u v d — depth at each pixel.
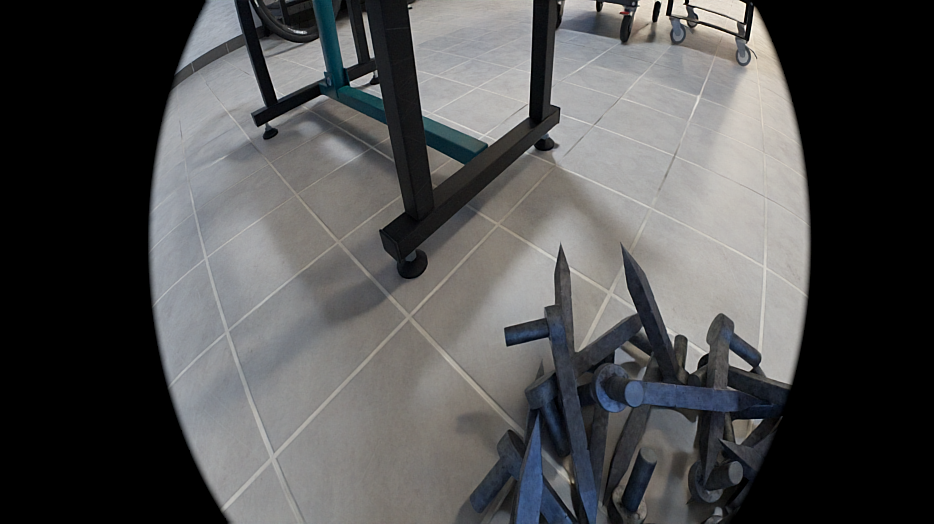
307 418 0.321
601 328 0.379
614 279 0.428
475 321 0.396
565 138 0.710
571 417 0.262
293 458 0.293
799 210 0.504
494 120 0.795
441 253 0.482
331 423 0.318
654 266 0.439
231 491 0.264
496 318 0.398
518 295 0.420
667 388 0.241
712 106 0.825
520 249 0.478
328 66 0.794
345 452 0.298
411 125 0.358
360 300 0.429
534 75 0.579
